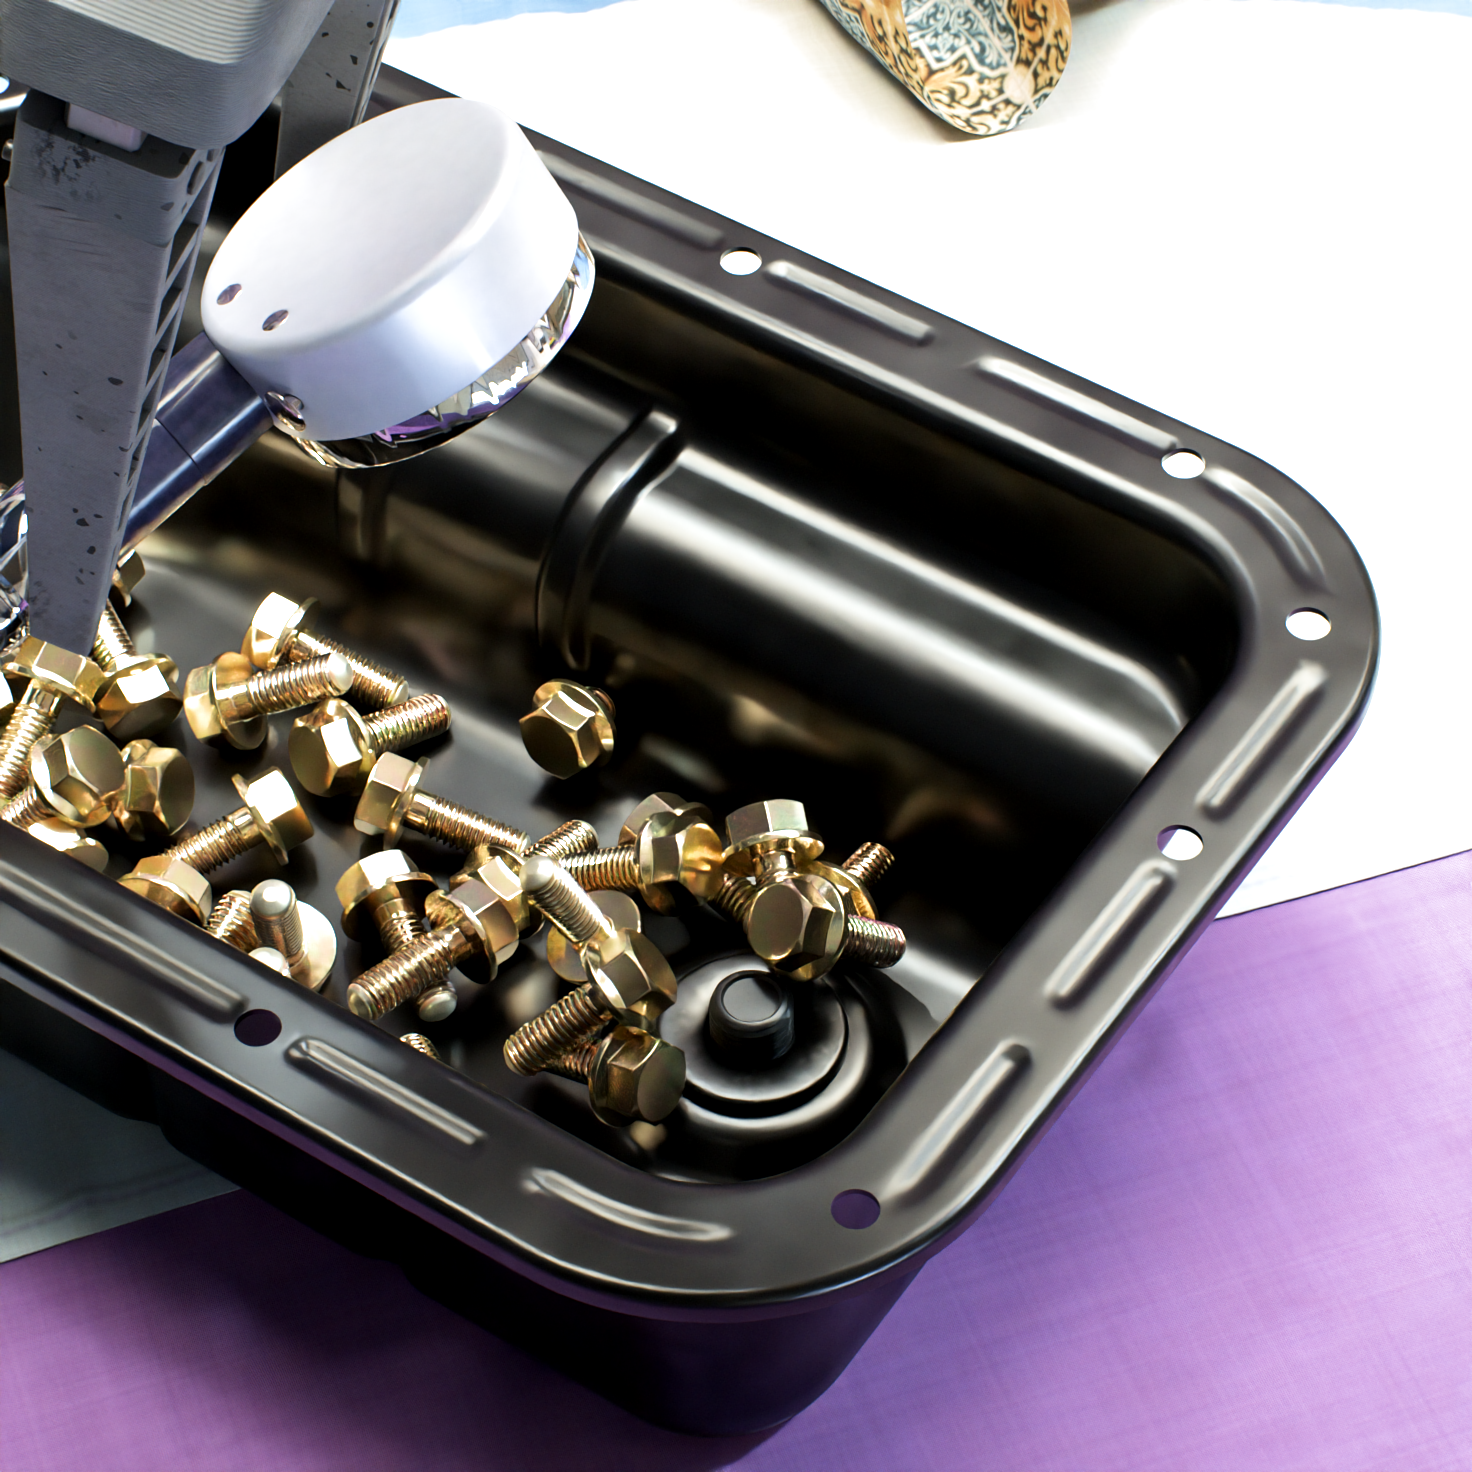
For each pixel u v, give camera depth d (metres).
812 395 0.734
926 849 0.735
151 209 0.541
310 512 0.780
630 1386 0.664
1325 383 0.835
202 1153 0.700
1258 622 0.688
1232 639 0.690
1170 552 0.706
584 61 0.901
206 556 0.798
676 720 0.754
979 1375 0.686
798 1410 0.670
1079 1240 0.703
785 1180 0.616
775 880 0.721
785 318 0.735
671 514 0.746
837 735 0.731
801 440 0.743
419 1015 0.724
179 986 0.641
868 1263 0.606
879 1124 0.622
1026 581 0.729
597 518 0.744
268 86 0.533
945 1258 0.701
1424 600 0.797
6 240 0.785
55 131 0.537
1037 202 0.871
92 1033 0.695
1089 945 0.645
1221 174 0.876
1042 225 0.866
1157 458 0.713
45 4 0.522
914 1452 0.676
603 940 0.727
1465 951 0.743
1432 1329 0.691
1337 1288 0.696
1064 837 0.713
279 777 0.744
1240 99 0.892
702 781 0.757
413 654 0.781
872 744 0.727
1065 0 0.855
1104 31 0.906
